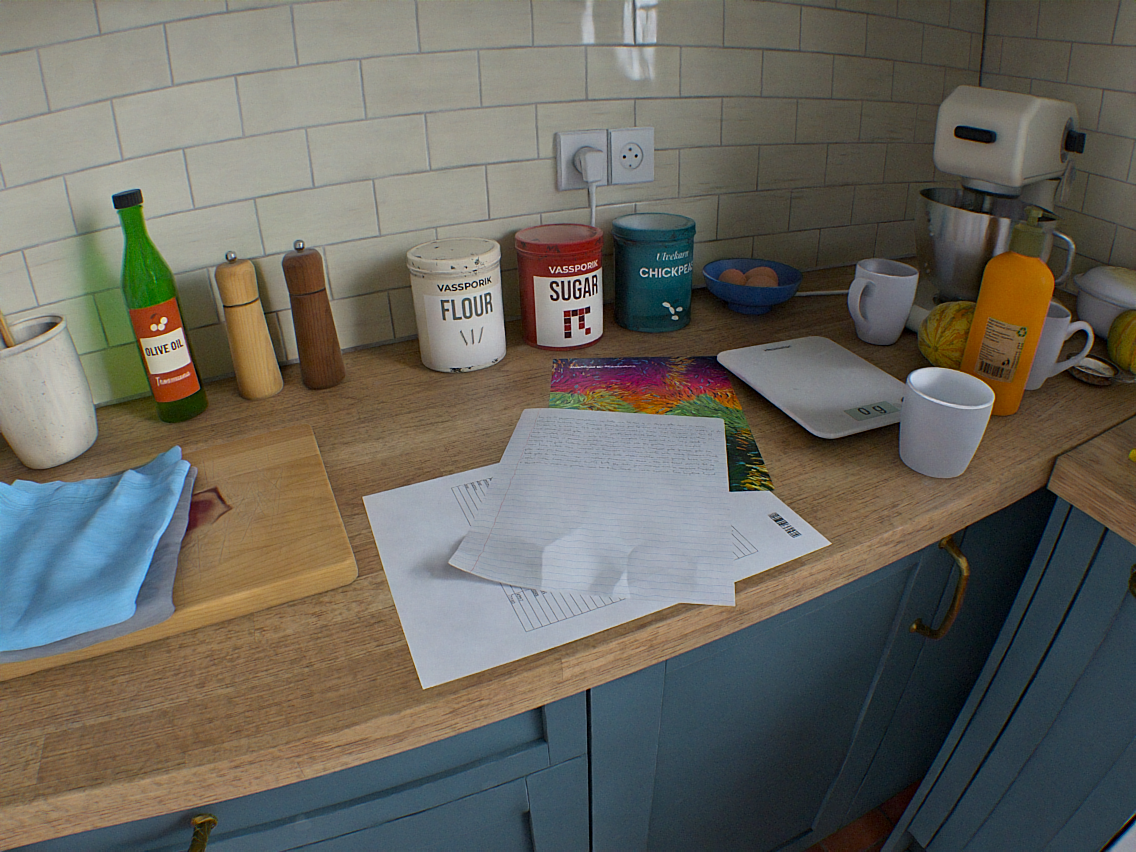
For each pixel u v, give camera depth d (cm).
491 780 54.3
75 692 40.4
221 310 82.0
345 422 73.9
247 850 47.1
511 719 52.6
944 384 63.2
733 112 98.1
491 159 87.5
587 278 85.0
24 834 33.2
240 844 46.5
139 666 43.1
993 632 88.3
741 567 51.5
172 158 71.4
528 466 64.6
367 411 76.0
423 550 54.6
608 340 91.4
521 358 87.1
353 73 75.7
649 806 67.6
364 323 90.8
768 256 112.9
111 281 74.4
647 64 89.5
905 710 86.3
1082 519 64.2
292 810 47.9
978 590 78.2
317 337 78.4
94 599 40.7
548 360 86.3
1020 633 74.5
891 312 84.3
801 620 63.4
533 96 85.7
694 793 72.1
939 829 93.4
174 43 65.6
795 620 62.9
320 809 48.9
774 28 94.0
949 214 80.2
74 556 45.7
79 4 59.1
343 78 75.5
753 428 69.9
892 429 68.7
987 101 73.3
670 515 57.6
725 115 97.8
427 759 51.0
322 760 39.9
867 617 69.2
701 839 79.9
